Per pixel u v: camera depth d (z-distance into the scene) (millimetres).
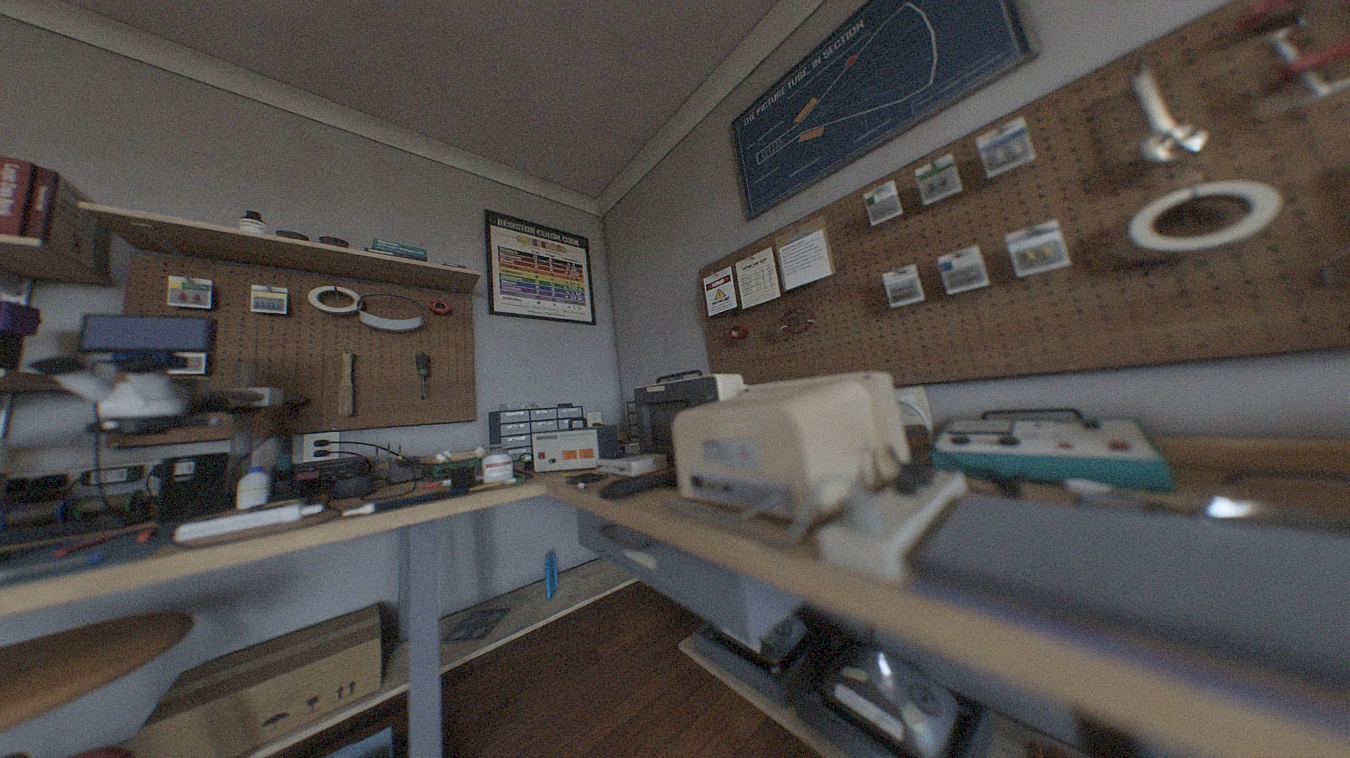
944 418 722
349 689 783
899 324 761
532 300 1507
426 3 902
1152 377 527
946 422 664
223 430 887
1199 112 482
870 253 808
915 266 739
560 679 957
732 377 744
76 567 434
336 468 855
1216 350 471
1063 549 255
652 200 1514
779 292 933
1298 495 361
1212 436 488
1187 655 172
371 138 1241
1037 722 617
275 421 947
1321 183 419
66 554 494
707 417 486
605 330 1729
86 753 473
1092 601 195
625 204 1685
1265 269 445
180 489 666
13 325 645
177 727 635
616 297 1746
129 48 922
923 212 728
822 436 409
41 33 845
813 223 864
